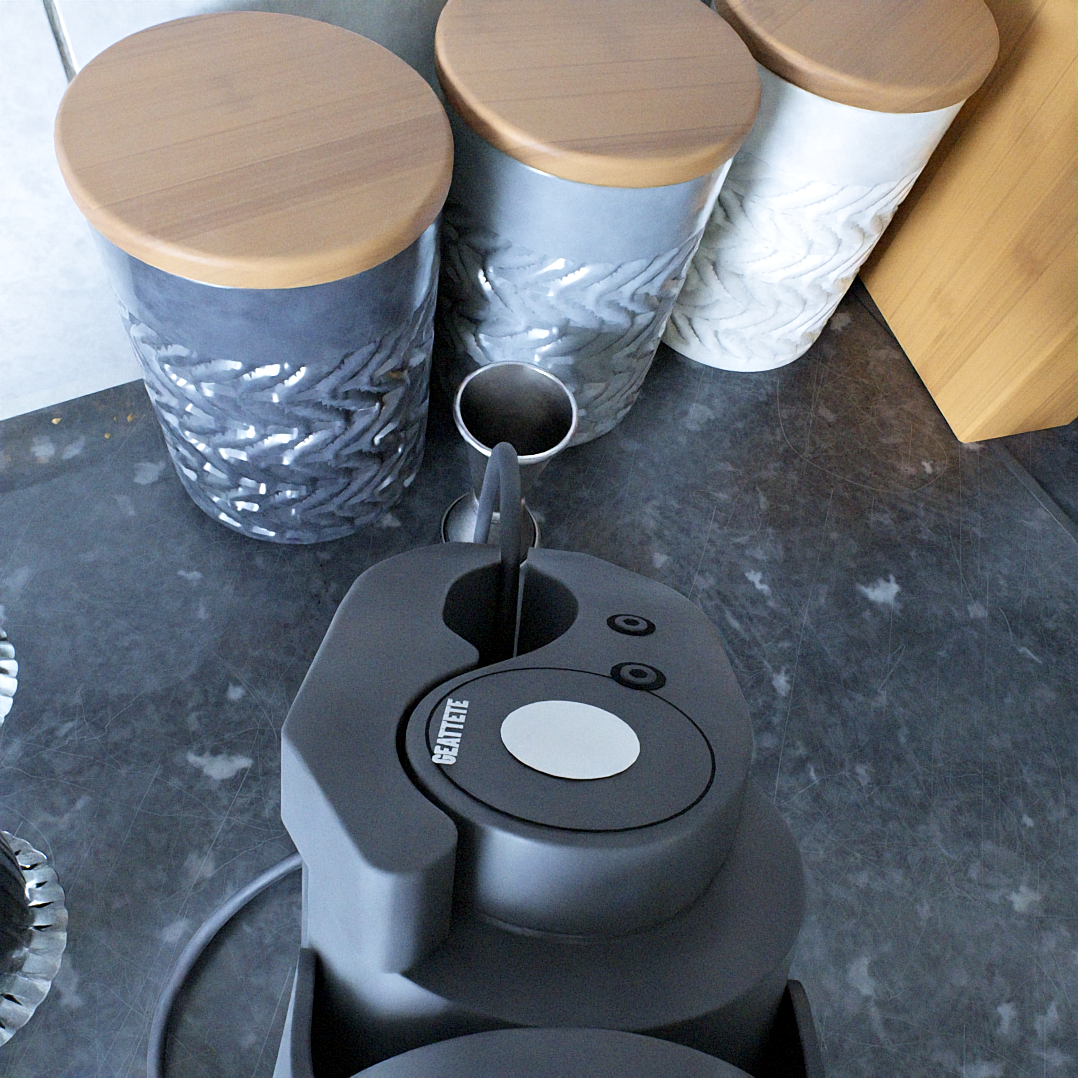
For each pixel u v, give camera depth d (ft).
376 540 1.275
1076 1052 1.076
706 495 1.397
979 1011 1.083
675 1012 0.300
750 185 1.234
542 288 1.100
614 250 1.039
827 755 1.215
